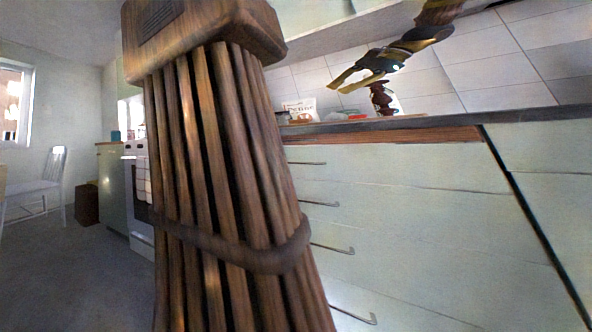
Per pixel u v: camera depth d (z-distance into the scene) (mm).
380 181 446
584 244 294
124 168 1185
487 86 639
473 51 664
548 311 306
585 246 293
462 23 686
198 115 321
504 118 338
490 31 646
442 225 382
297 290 221
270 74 1126
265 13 312
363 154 470
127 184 1094
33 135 1936
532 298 316
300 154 560
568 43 557
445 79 698
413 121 408
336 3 717
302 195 546
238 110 265
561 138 314
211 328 241
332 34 763
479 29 661
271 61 380
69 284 827
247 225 230
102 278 856
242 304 220
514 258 332
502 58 626
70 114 2283
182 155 314
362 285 448
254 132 263
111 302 722
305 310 227
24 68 2132
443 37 413
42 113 2049
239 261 223
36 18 1657
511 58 615
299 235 253
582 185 299
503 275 335
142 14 428
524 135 335
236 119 263
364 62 506
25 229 1424
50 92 2168
